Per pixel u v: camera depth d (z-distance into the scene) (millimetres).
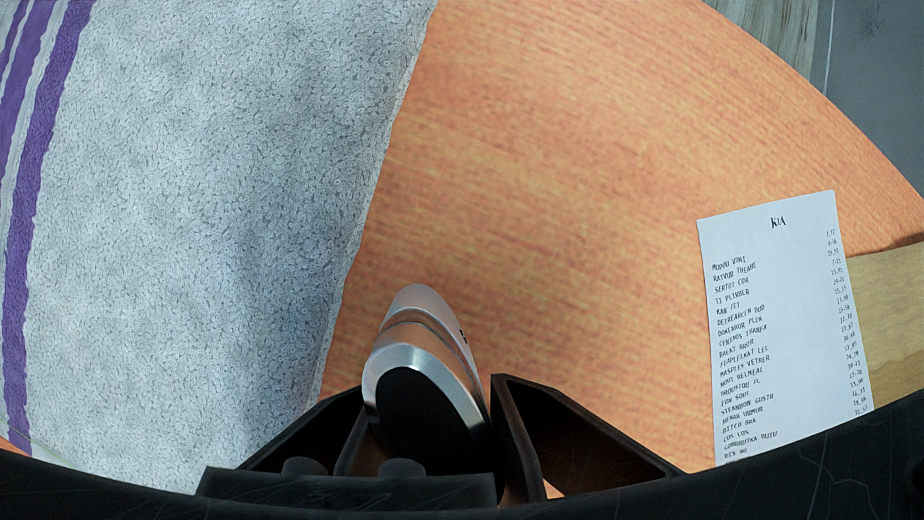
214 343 114
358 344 134
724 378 141
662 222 137
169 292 113
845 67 734
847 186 141
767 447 135
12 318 109
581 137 133
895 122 564
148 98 109
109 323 112
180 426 116
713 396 142
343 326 133
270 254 112
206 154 111
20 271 109
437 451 64
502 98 131
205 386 115
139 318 113
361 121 110
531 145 133
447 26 129
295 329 109
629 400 140
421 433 64
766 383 138
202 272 113
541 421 82
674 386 141
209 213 113
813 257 139
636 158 135
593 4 131
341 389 134
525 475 50
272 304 110
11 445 127
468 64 130
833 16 792
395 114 127
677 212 137
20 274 109
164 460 116
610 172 135
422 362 64
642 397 140
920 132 497
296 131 111
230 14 109
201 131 111
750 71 135
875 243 144
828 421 126
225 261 113
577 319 137
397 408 63
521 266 135
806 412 129
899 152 546
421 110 130
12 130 105
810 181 140
